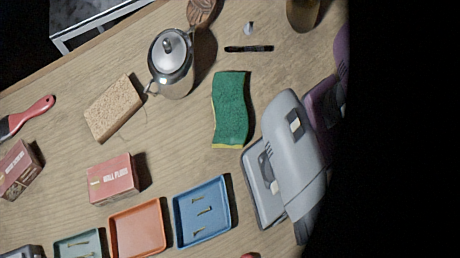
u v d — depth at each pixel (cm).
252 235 30.3
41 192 59.6
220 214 35.6
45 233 54.5
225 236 33.5
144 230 43.0
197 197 39.6
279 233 26.9
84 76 66.2
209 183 38.6
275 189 20.8
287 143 18.7
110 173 47.6
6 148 70.9
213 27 50.5
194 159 43.2
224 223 34.4
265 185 27.5
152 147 49.4
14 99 76.4
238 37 45.9
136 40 61.4
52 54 199.0
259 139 33.4
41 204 58.3
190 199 40.3
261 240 28.7
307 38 34.7
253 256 28.5
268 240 27.8
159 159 47.5
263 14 43.5
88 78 65.3
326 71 29.7
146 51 58.8
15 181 59.3
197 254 35.4
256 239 29.5
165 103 51.4
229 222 33.0
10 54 225.2
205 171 40.9
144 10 63.2
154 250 40.0
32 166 59.6
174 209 40.6
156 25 59.7
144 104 54.2
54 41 98.2
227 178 37.7
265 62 40.2
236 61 44.6
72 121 63.0
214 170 39.9
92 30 186.5
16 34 230.9
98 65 65.1
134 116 54.5
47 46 205.0
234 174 37.1
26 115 69.8
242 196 34.5
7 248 57.7
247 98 40.5
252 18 45.0
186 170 43.3
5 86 213.5
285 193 17.9
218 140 39.4
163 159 47.0
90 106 58.5
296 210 15.9
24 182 60.9
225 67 45.8
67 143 61.3
